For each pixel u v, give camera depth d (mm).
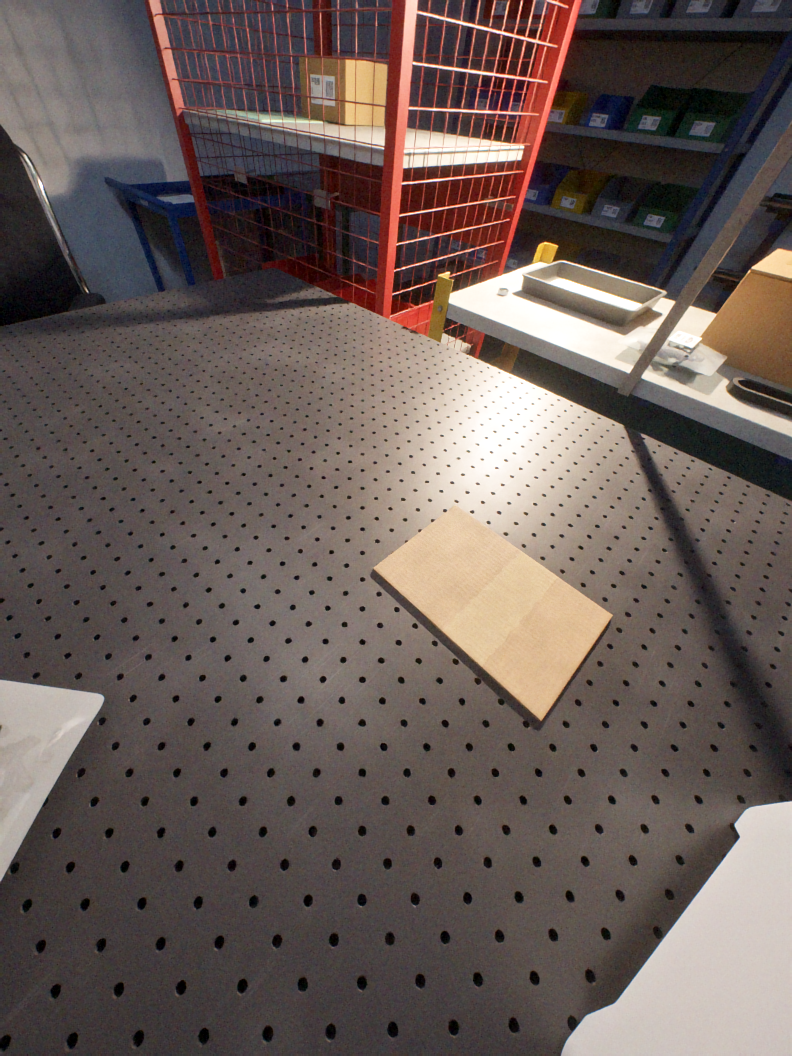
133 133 1602
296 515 427
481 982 213
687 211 1779
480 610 358
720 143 1623
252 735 283
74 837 240
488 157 868
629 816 265
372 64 956
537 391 641
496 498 465
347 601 361
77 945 211
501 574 387
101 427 508
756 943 173
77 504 418
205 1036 199
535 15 1794
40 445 477
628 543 430
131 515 413
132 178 1681
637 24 1592
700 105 1696
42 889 224
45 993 200
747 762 291
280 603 355
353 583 374
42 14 1286
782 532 457
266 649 326
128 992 201
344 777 269
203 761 271
